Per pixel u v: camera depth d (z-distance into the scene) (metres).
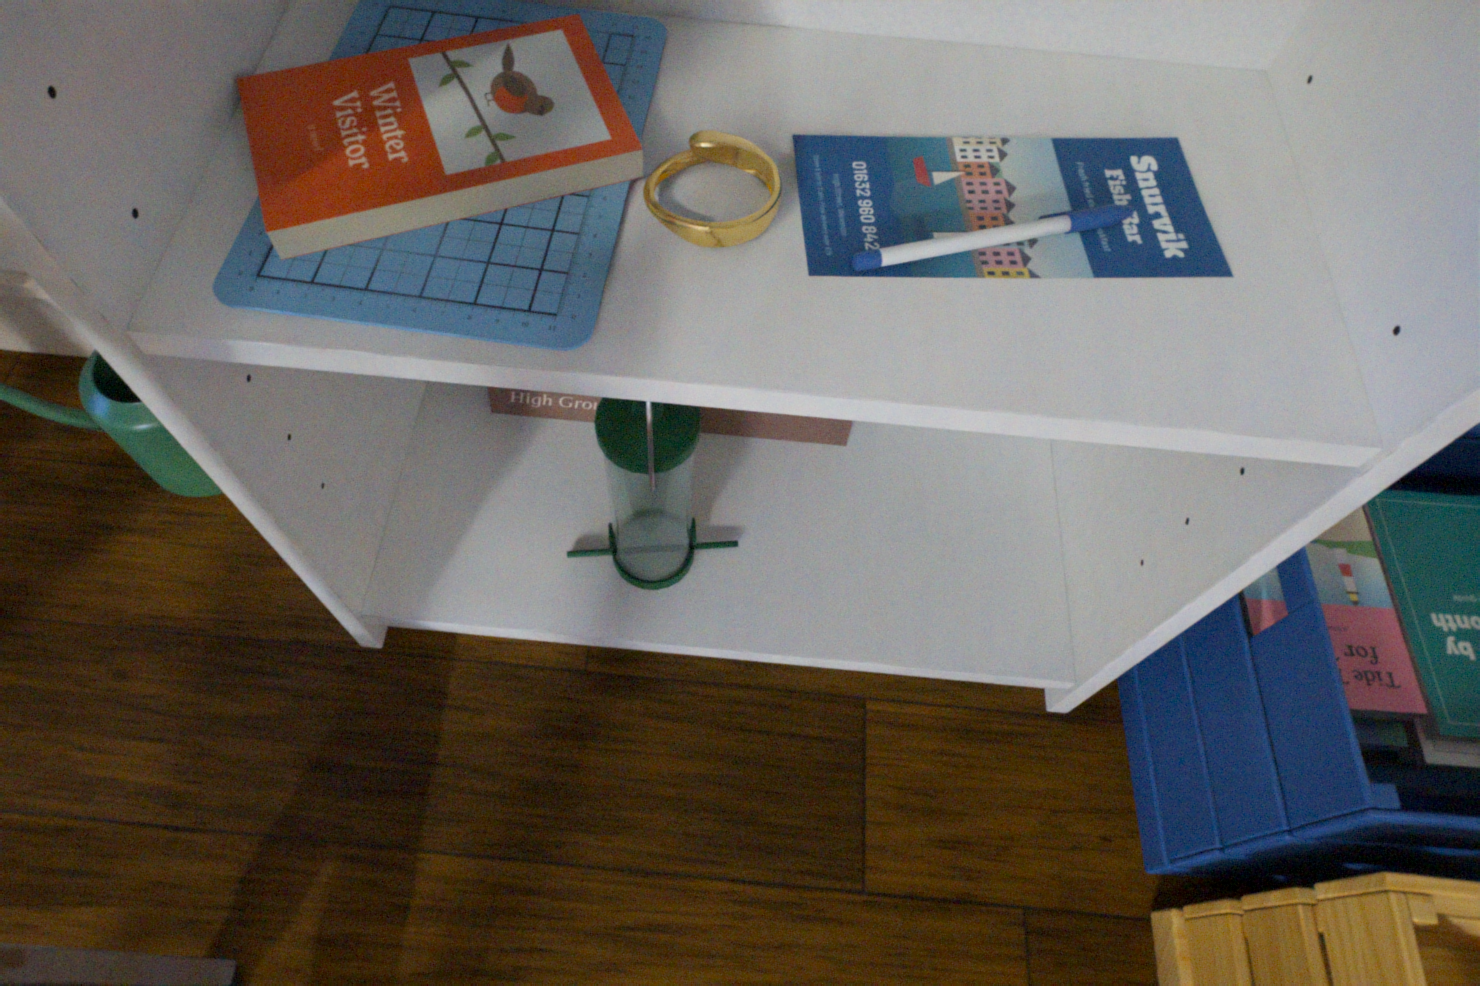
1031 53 0.538
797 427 0.810
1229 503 0.535
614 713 0.770
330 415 0.642
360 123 0.456
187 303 0.425
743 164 0.477
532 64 0.483
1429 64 0.409
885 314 0.439
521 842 0.719
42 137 0.358
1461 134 0.387
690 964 0.683
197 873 0.699
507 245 0.446
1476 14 0.385
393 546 0.760
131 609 0.797
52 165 0.364
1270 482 0.497
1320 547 0.707
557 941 0.686
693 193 0.472
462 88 0.472
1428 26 0.412
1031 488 0.812
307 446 0.611
